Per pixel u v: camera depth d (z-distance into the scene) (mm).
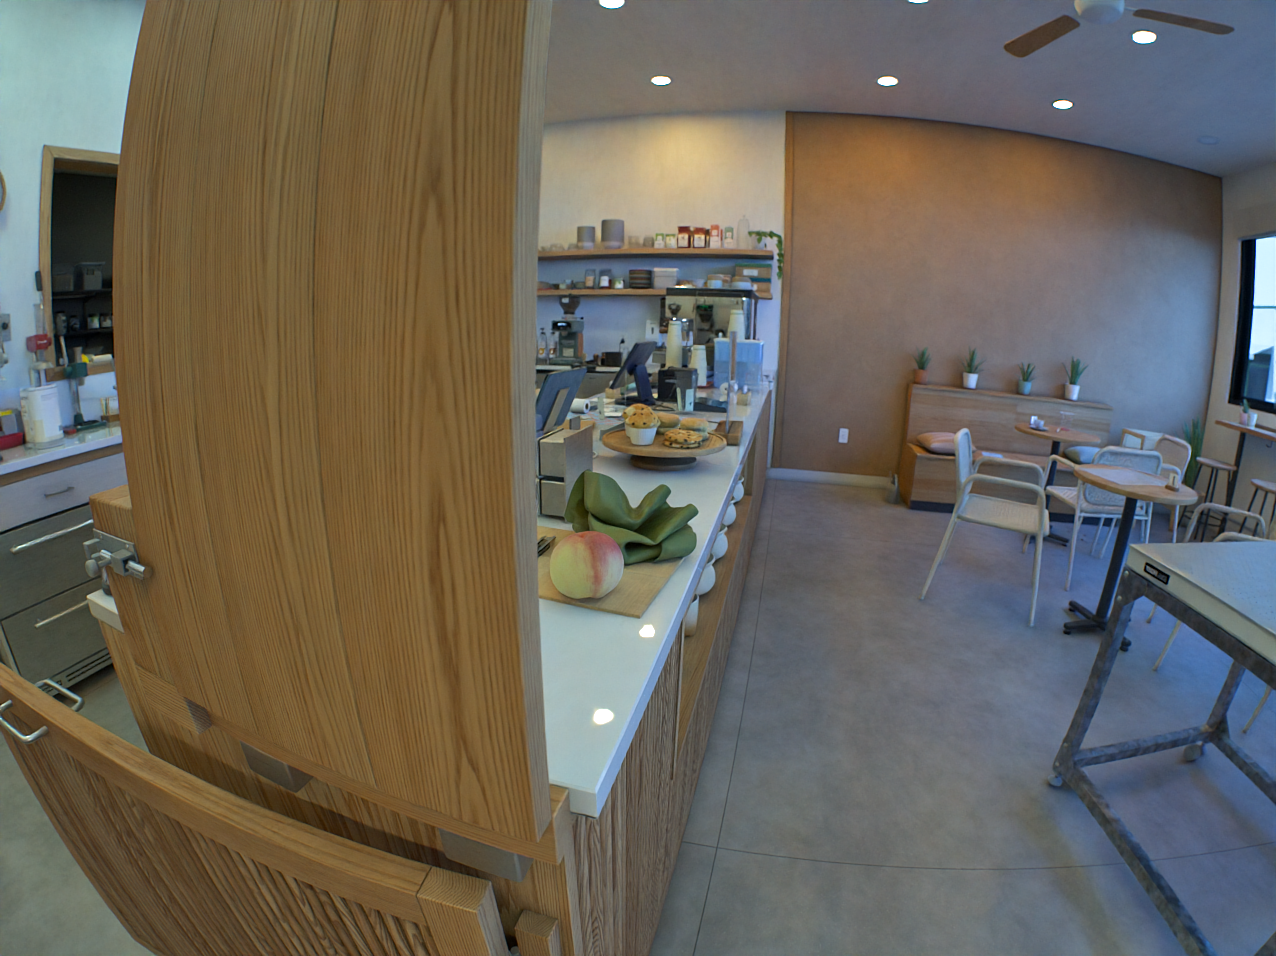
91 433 1659
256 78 254
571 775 382
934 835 1241
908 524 3690
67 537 1430
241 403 301
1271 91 1667
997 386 4113
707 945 988
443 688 304
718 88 3648
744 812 1384
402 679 311
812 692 1920
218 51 257
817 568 2990
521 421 265
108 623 533
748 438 1639
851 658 2128
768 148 4105
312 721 348
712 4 2470
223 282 288
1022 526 2340
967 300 4015
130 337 325
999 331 4004
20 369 1526
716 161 4232
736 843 1278
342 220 258
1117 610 1185
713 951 973
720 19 2632
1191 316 3466
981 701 1792
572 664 526
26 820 883
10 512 1207
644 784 704
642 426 1208
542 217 4697
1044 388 4006
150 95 279
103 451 1569
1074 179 3507
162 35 267
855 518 3806
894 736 1658
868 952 935
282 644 337
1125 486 1899
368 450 281
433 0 220
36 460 1288
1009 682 1885
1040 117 3184
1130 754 1289
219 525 330
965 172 3755
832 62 3032
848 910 1052
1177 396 3663
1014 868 1085
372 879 370
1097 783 1304
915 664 2061
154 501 351
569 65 3291
